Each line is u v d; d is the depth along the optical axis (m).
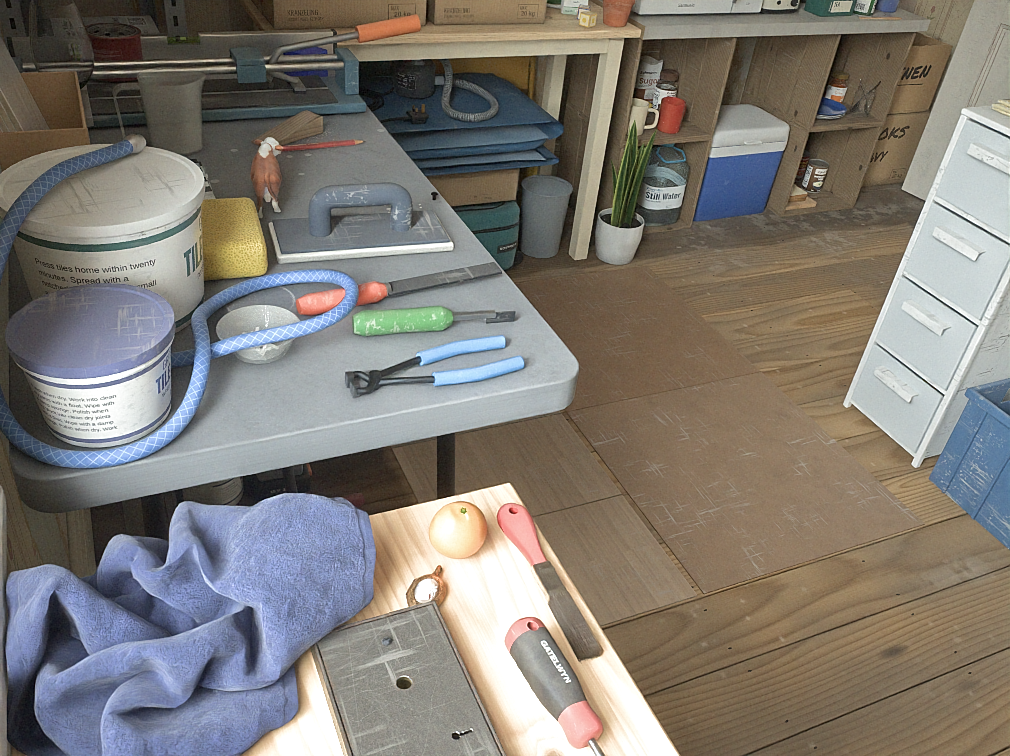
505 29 2.326
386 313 1.036
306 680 0.669
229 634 0.633
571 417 2.210
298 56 1.608
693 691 1.603
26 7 2.294
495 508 0.835
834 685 1.643
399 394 0.962
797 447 2.200
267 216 1.265
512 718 0.659
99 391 0.803
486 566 0.776
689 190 3.106
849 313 2.775
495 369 0.993
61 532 1.441
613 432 2.178
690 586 1.800
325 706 0.653
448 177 2.497
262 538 0.680
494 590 0.756
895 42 3.130
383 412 0.934
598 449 2.120
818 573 1.867
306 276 1.103
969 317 1.974
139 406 0.840
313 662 0.682
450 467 1.209
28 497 0.829
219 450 0.870
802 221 3.301
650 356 2.465
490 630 0.722
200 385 0.887
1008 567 1.936
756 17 2.799
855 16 2.944
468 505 0.765
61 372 0.777
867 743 1.551
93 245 0.894
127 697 0.597
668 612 1.744
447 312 1.057
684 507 1.986
